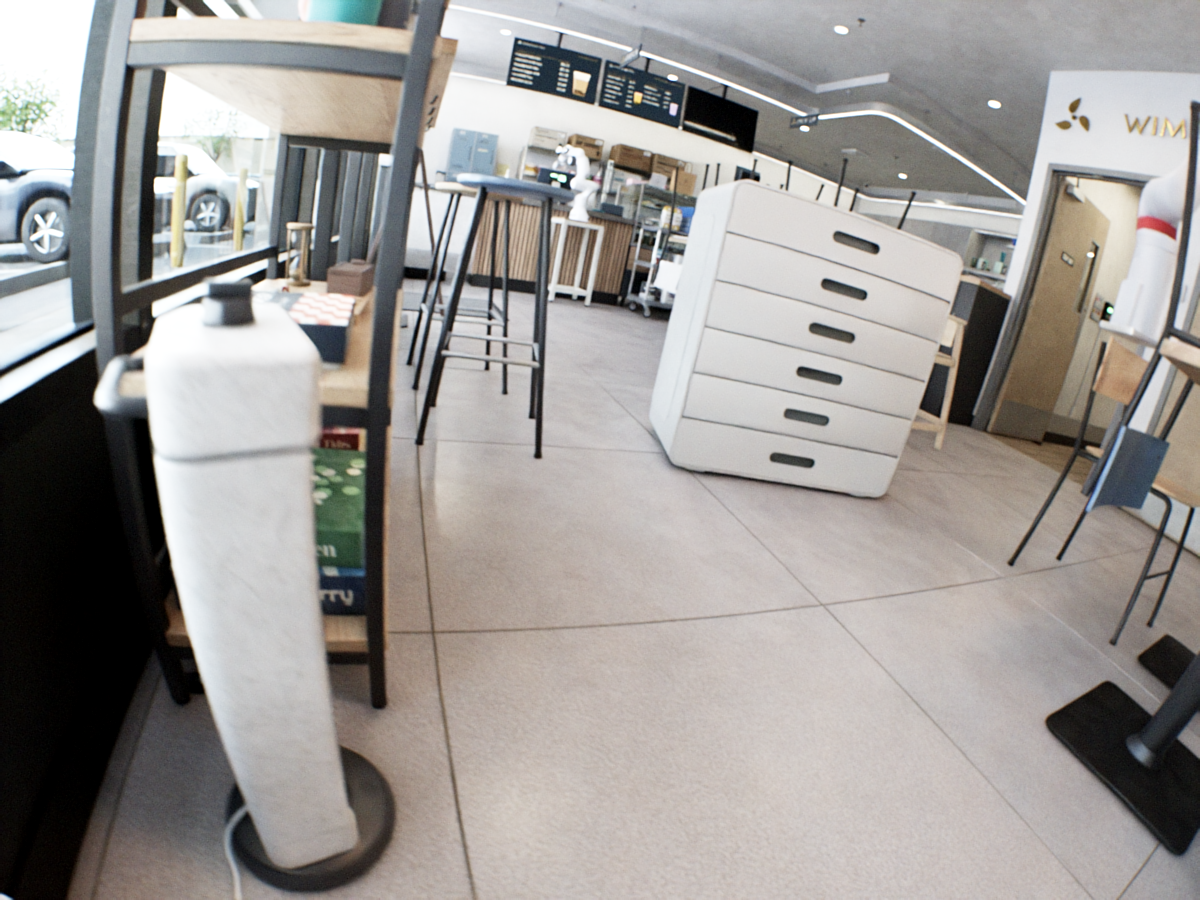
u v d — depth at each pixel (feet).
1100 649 3.632
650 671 2.845
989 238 21.248
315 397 0.932
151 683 1.970
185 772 1.664
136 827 1.382
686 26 14.067
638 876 1.753
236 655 1.015
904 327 5.093
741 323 5.005
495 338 5.642
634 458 5.655
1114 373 4.245
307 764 1.257
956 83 12.013
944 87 12.610
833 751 2.461
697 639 3.163
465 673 2.580
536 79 16.041
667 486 5.159
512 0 13.450
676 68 17.544
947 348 11.478
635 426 6.627
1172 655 3.547
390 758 2.031
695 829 1.980
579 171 15.368
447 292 14.561
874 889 1.740
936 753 2.485
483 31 16.462
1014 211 19.459
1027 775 2.330
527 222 16.290
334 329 1.694
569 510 4.360
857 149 21.673
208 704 1.989
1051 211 10.027
